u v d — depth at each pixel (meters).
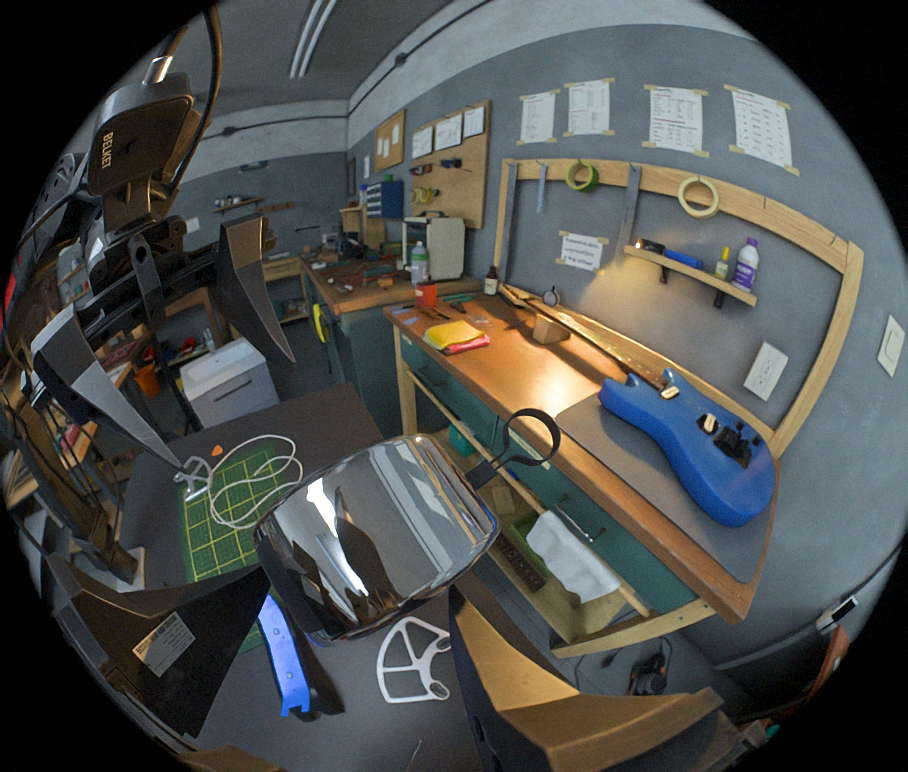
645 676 0.530
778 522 0.389
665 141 0.389
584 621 0.694
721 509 0.290
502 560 0.901
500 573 1.030
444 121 0.927
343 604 0.052
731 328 0.467
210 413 1.170
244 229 0.095
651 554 0.344
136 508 0.288
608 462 0.416
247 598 0.061
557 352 0.723
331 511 0.062
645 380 0.521
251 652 0.189
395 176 1.542
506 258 0.979
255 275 0.105
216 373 1.154
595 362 0.694
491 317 0.898
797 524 0.328
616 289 0.715
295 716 0.135
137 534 0.249
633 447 0.443
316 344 2.592
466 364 0.647
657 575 0.336
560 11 0.245
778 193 0.221
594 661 0.680
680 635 0.675
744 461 0.333
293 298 2.848
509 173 0.803
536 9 0.282
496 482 1.189
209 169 1.456
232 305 0.113
